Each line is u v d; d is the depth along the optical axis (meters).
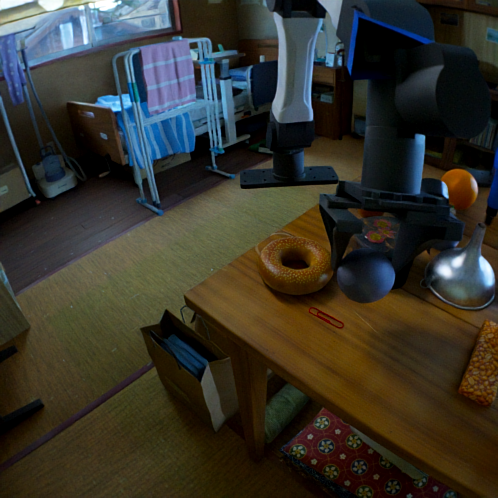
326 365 0.363
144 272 1.601
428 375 0.334
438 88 0.188
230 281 0.483
